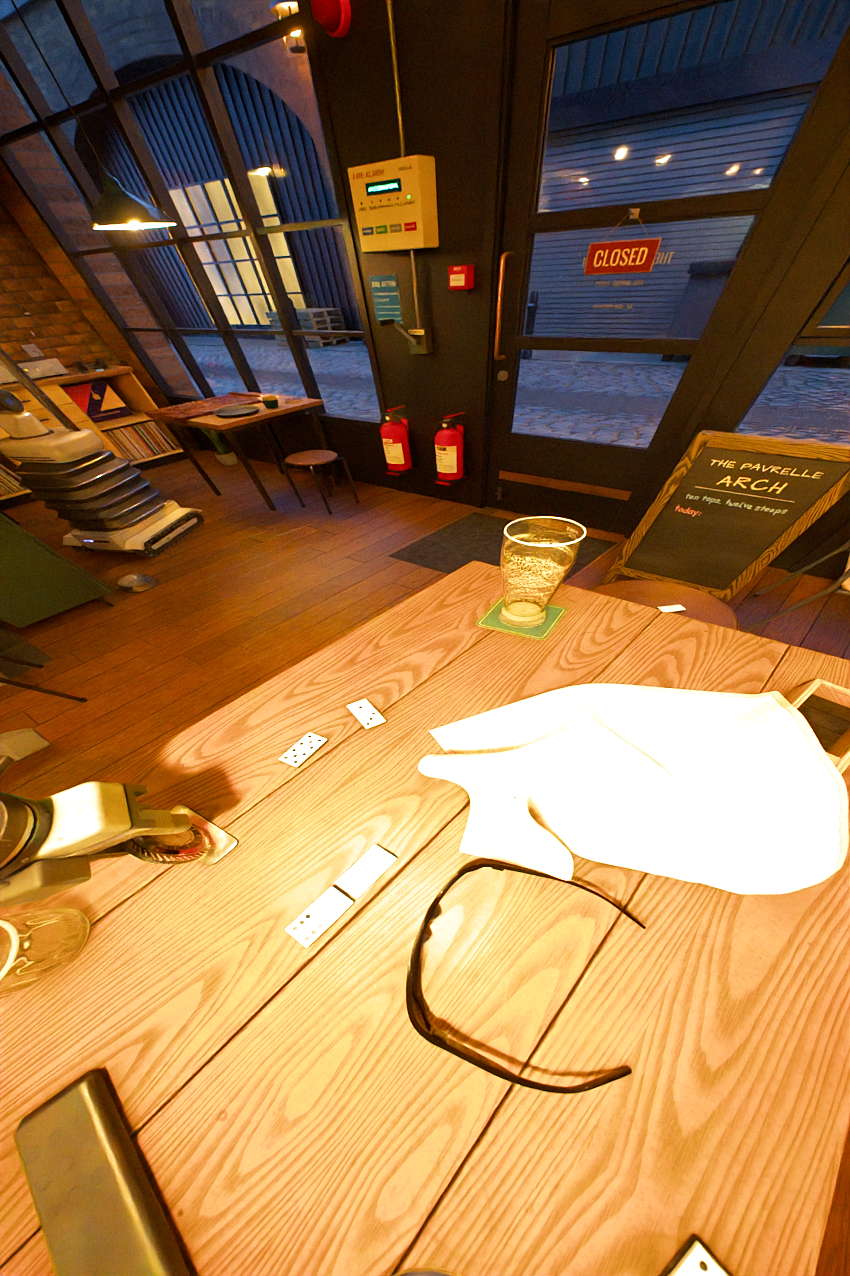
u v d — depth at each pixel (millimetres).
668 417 1699
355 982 293
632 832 322
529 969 294
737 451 1360
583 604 592
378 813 382
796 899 317
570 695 471
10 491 2999
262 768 423
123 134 1768
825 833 325
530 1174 228
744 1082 249
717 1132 236
